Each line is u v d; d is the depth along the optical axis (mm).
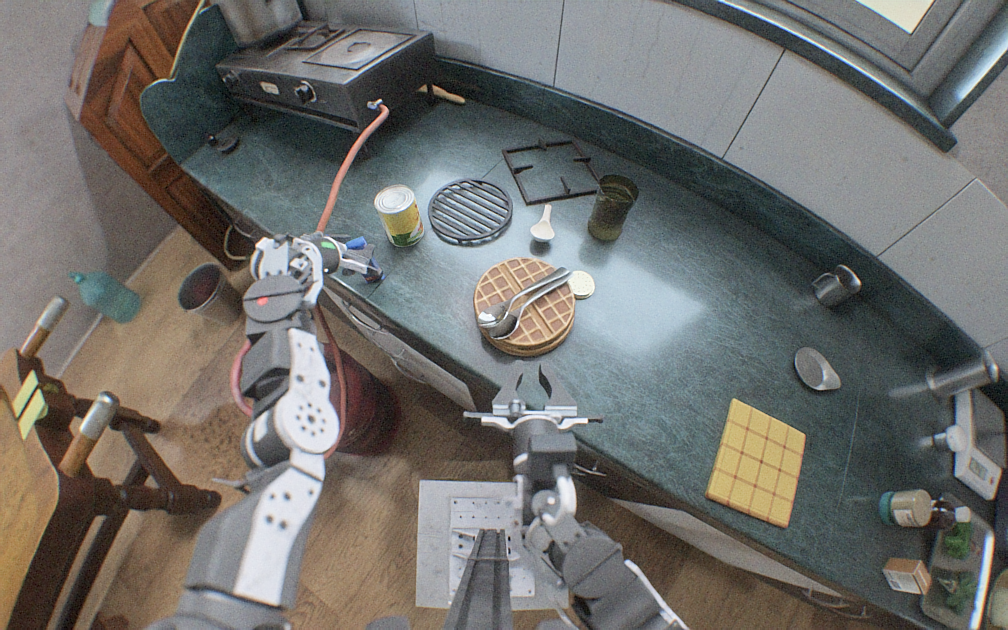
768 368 571
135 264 1608
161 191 1062
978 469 409
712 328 606
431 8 716
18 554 384
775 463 490
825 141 483
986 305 408
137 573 956
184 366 1390
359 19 843
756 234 711
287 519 207
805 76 423
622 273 655
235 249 1551
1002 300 372
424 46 712
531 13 620
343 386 852
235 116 925
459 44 780
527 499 323
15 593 314
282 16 657
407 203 598
